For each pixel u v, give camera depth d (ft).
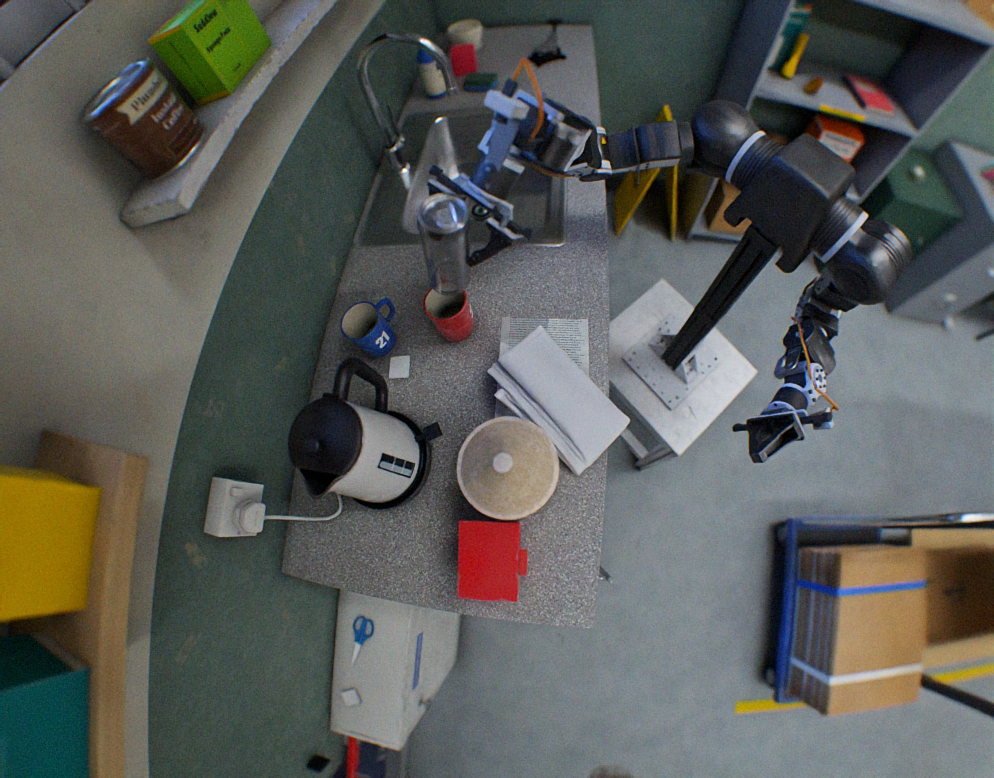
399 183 2.870
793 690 3.278
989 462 4.064
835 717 3.536
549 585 1.951
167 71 0.991
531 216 3.295
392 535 2.116
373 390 2.377
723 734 3.759
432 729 4.222
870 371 4.825
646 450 4.539
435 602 1.986
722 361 3.620
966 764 2.820
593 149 1.601
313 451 1.463
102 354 1.011
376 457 1.668
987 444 4.147
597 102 2.953
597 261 2.456
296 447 1.549
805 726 3.585
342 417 1.561
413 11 2.962
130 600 1.090
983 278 3.496
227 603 1.642
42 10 0.595
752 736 3.681
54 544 0.568
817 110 3.762
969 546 3.270
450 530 2.091
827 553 3.314
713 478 4.758
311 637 2.404
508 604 1.945
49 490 0.568
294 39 1.248
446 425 2.260
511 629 4.533
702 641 4.186
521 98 1.260
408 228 2.870
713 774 3.598
